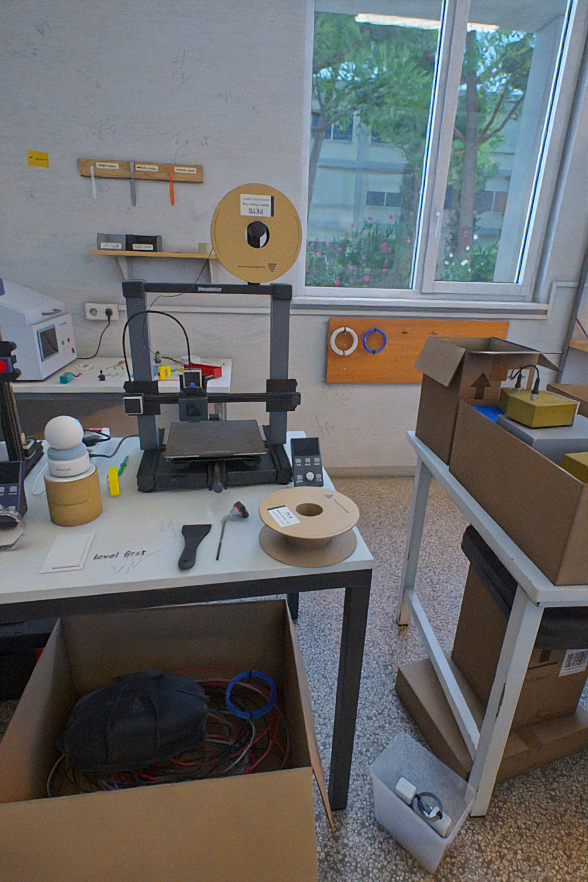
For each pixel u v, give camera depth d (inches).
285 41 81.53
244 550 35.42
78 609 31.70
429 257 99.90
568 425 38.81
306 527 33.96
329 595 74.43
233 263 40.22
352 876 40.72
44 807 32.61
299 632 66.90
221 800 34.05
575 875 41.33
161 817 33.27
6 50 77.48
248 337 99.45
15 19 76.19
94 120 82.39
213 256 84.30
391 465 115.02
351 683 39.35
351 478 114.18
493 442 40.65
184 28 79.21
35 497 41.82
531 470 35.28
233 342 99.46
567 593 32.52
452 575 80.23
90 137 83.23
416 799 43.74
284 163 88.35
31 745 41.96
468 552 51.66
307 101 87.65
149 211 88.58
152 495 42.89
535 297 105.79
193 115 83.86
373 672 60.87
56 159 83.82
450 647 65.25
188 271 93.26
